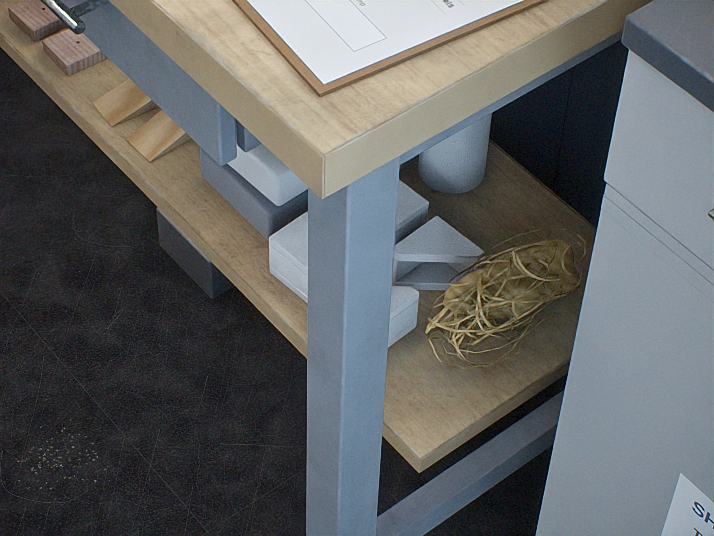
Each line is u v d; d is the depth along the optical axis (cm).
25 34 212.7
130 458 196.9
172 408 201.9
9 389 203.1
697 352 120.8
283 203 186.9
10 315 210.8
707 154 108.9
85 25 137.2
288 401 203.0
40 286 214.0
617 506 140.9
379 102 115.0
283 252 182.1
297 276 182.7
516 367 179.4
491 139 217.0
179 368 205.9
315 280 132.7
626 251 121.9
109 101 204.1
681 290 118.7
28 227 220.7
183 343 208.5
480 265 183.4
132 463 196.5
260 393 203.7
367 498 155.3
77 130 232.9
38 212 222.5
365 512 157.0
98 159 229.3
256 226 190.6
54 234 220.0
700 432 125.4
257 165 185.3
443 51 118.6
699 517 131.2
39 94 237.5
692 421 125.6
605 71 190.7
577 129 200.5
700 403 123.6
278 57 117.8
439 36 119.1
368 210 124.0
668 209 115.1
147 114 203.6
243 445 198.6
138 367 205.8
